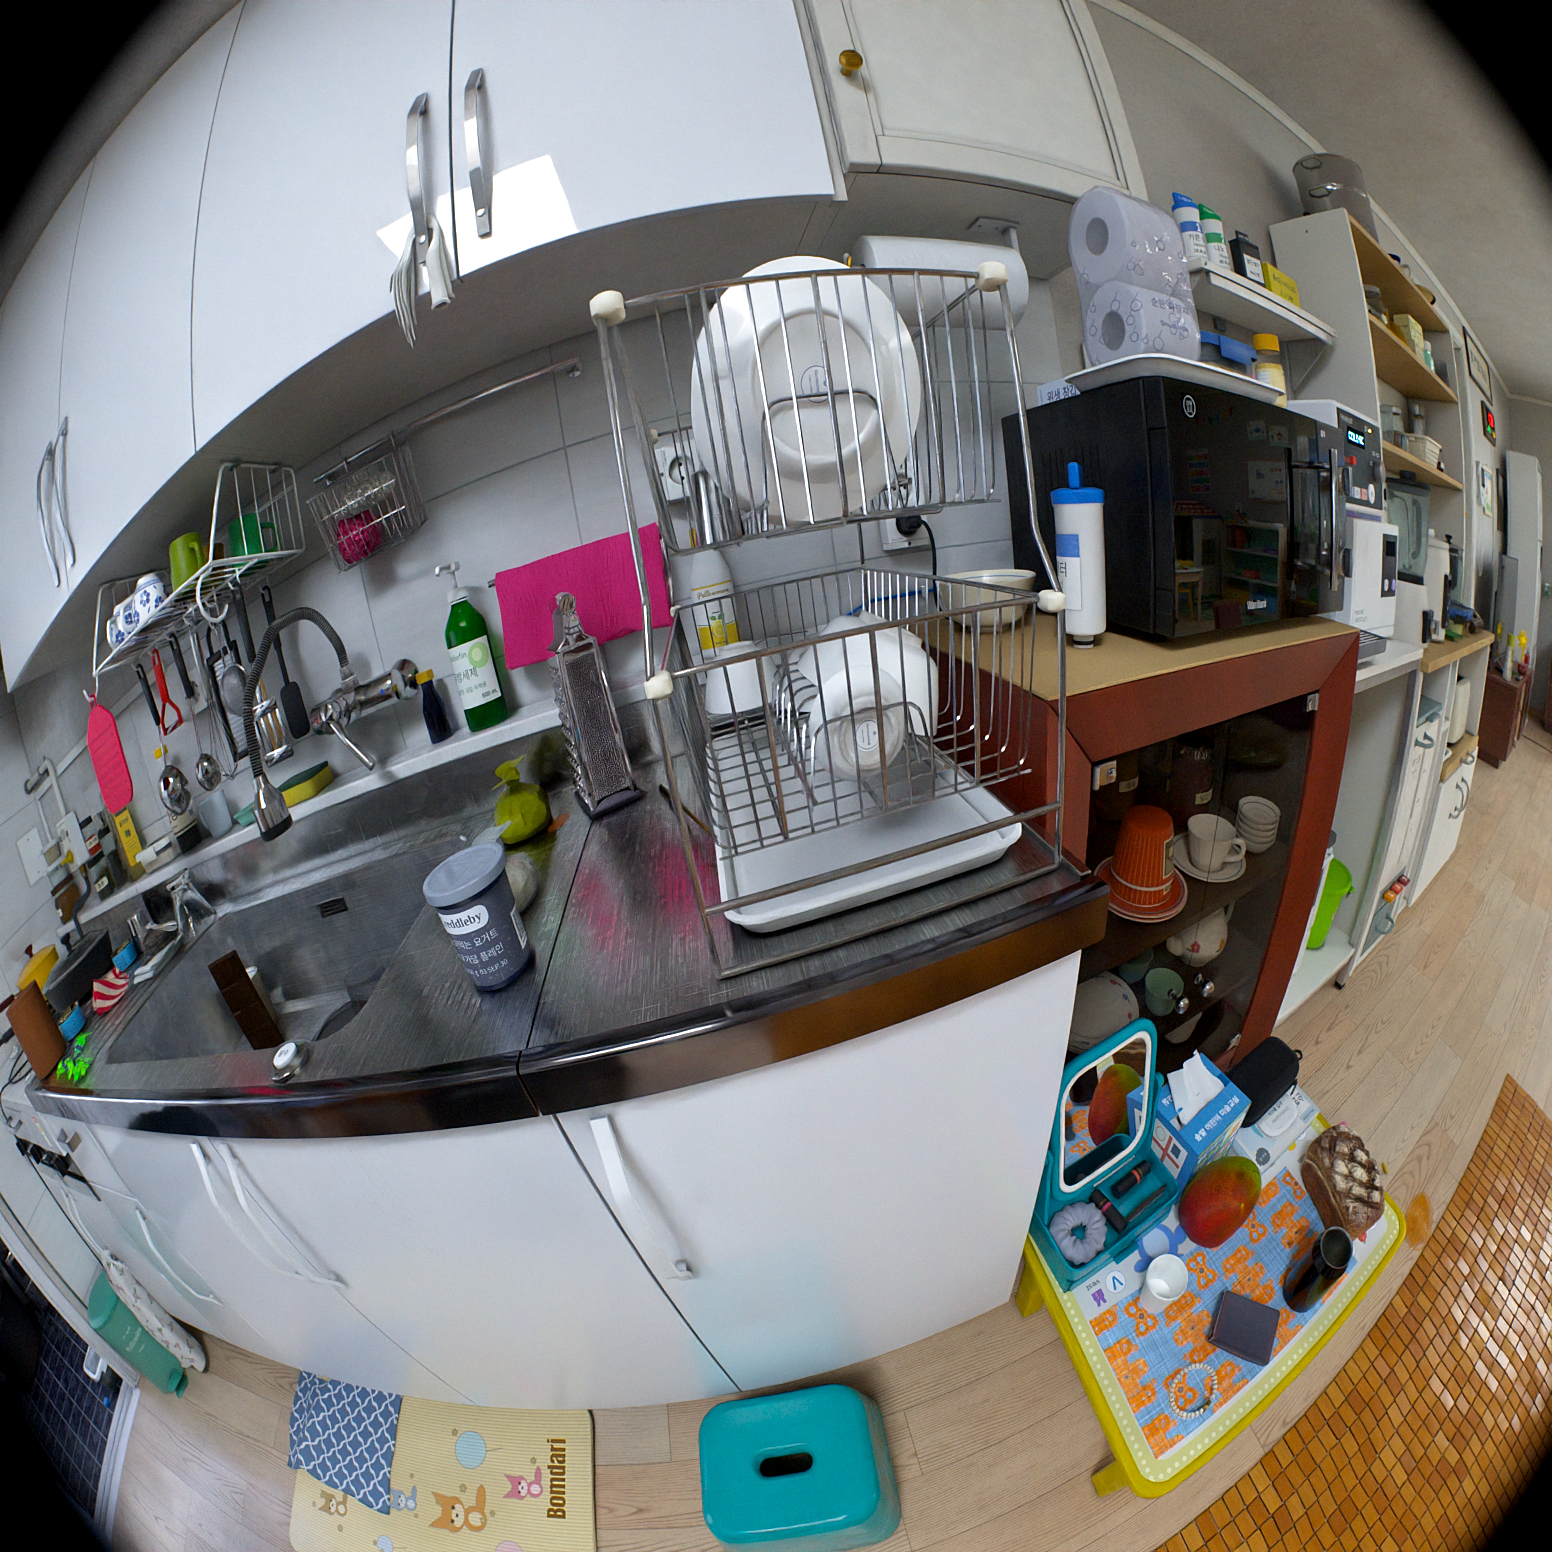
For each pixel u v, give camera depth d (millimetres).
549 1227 408
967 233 587
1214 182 655
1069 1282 555
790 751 461
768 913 402
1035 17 332
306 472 613
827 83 381
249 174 218
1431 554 722
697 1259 456
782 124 391
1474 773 1448
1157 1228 592
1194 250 623
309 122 225
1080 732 473
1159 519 454
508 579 716
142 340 237
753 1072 379
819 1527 429
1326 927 995
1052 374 801
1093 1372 464
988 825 384
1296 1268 407
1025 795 509
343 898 716
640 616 769
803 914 412
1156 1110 627
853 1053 390
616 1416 689
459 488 700
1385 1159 620
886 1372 725
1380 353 686
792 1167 425
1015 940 365
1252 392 415
